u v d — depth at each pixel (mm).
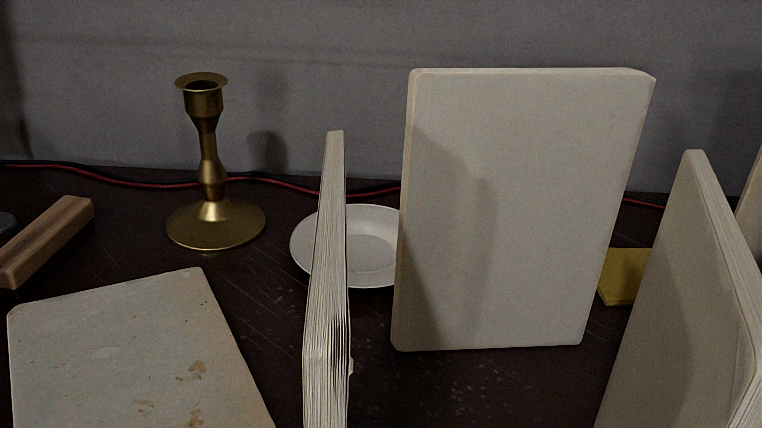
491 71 365
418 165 389
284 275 541
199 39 634
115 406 405
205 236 566
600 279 547
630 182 711
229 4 615
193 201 619
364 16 619
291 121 679
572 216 421
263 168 709
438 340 468
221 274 538
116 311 478
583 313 469
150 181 653
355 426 414
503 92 369
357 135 686
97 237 574
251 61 645
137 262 546
